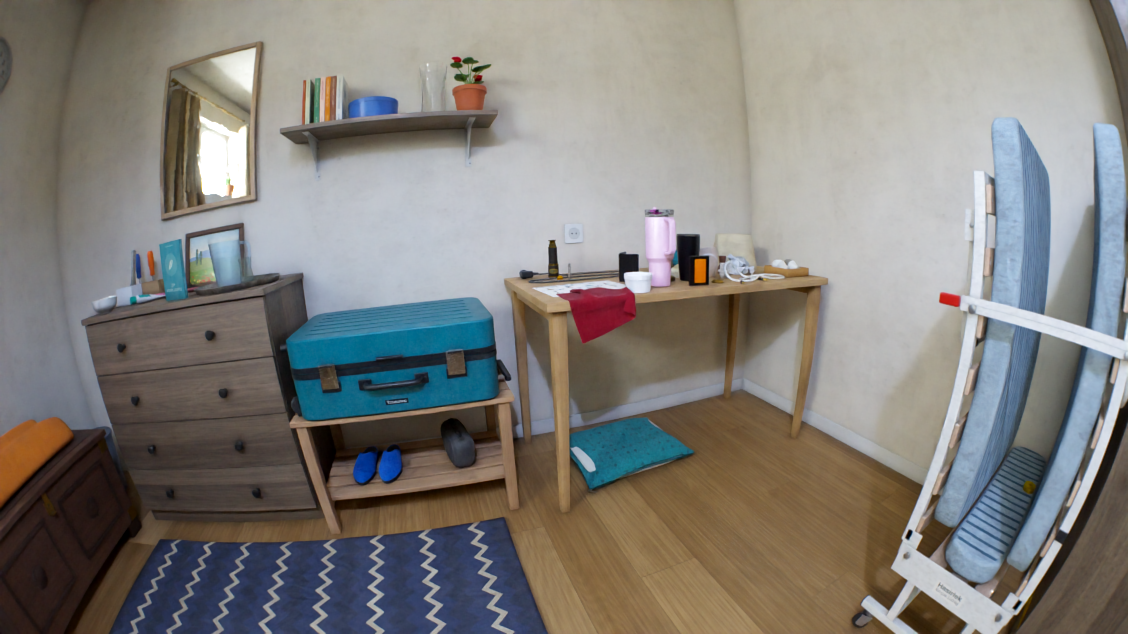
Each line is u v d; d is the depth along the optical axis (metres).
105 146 0.997
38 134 0.666
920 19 0.842
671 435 1.860
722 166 1.956
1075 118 0.387
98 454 0.825
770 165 1.870
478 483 1.559
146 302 1.035
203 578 0.851
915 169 1.106
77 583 0.481
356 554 1.116
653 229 1.314
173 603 0.703
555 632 0.873
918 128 1.042
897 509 1.077
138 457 0.969
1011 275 0.418
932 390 1.144
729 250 1.743
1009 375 0.464
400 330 1.131
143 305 0.963
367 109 1.251
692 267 1.349
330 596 0.926
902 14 0.907
